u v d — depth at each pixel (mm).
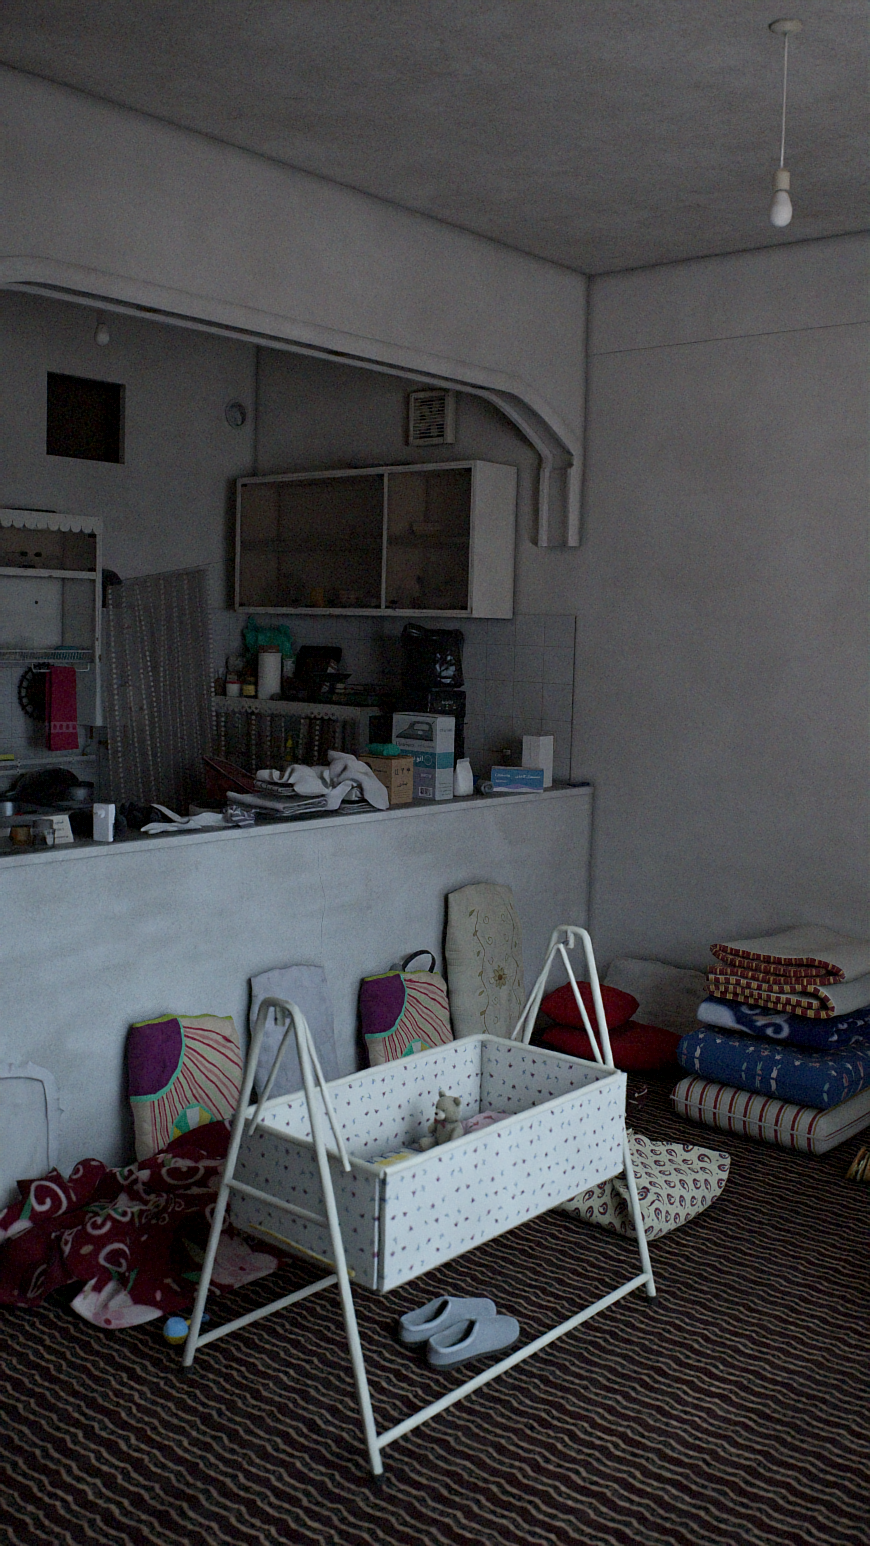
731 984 4764
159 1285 3441
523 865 5721
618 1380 3115
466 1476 2737
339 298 4808
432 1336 3262
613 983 5880
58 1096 3765
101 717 6518
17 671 6376
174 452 6967
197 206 4304
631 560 5870
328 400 6991
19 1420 2875
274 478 6849
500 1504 2648
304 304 4685
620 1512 2630
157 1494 2643
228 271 4422
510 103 3970
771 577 5450
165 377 6883
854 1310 3466
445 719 5370
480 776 6467
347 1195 2813
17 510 5962
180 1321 3216
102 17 3440
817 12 3298
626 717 5931
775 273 5355
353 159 4498
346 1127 3323
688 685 5723
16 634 6345
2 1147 3619
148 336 6781
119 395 6737
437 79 3807
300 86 3881
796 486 5357
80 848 4034
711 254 5508
